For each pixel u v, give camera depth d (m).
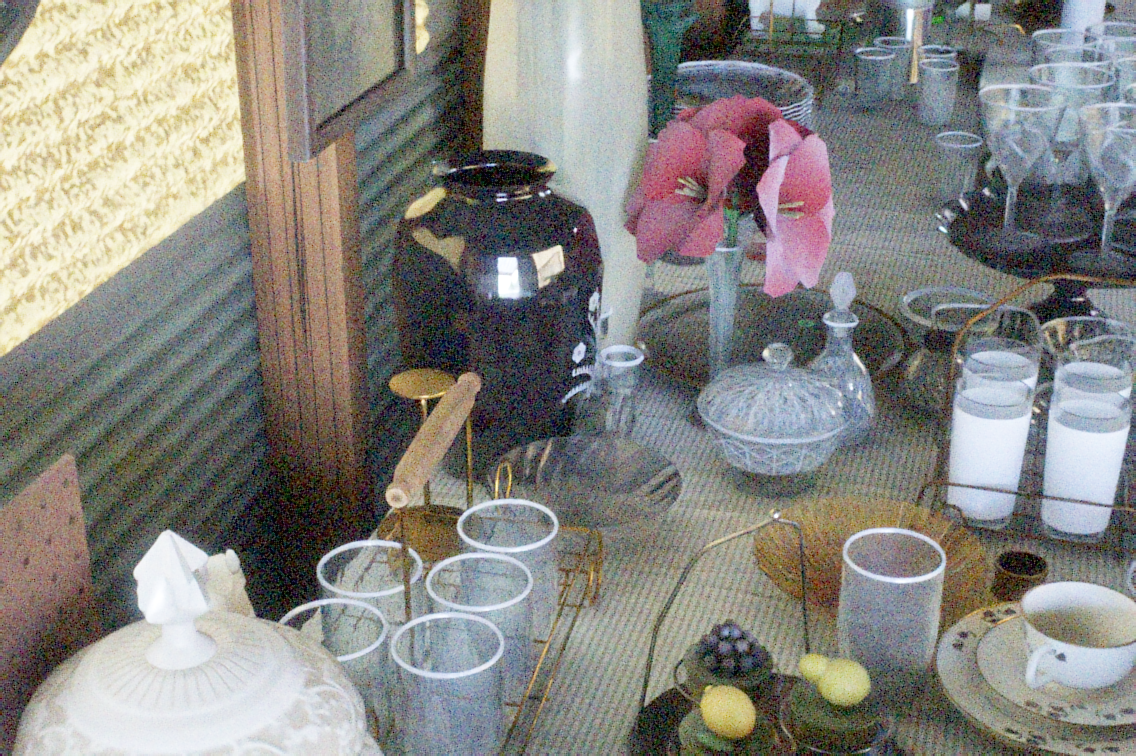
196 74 1.456
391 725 1.172
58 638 1.046
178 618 0.914
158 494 1.473
